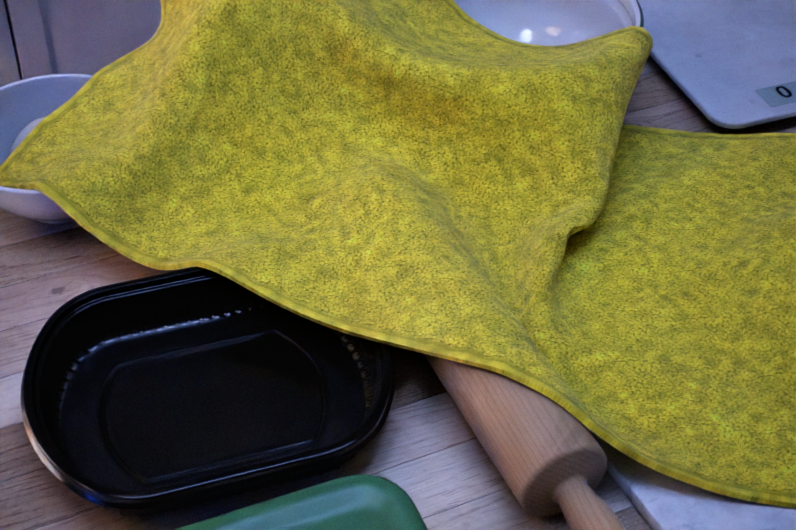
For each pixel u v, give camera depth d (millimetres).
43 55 2258
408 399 856
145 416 842
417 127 970
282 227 930
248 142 966
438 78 946
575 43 1017
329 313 860
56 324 855
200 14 961
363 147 974
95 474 808
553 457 753
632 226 957
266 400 852
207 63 953
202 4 968
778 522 773
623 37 980
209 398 853
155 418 840
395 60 954
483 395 796
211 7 956
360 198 916
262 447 824
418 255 868
